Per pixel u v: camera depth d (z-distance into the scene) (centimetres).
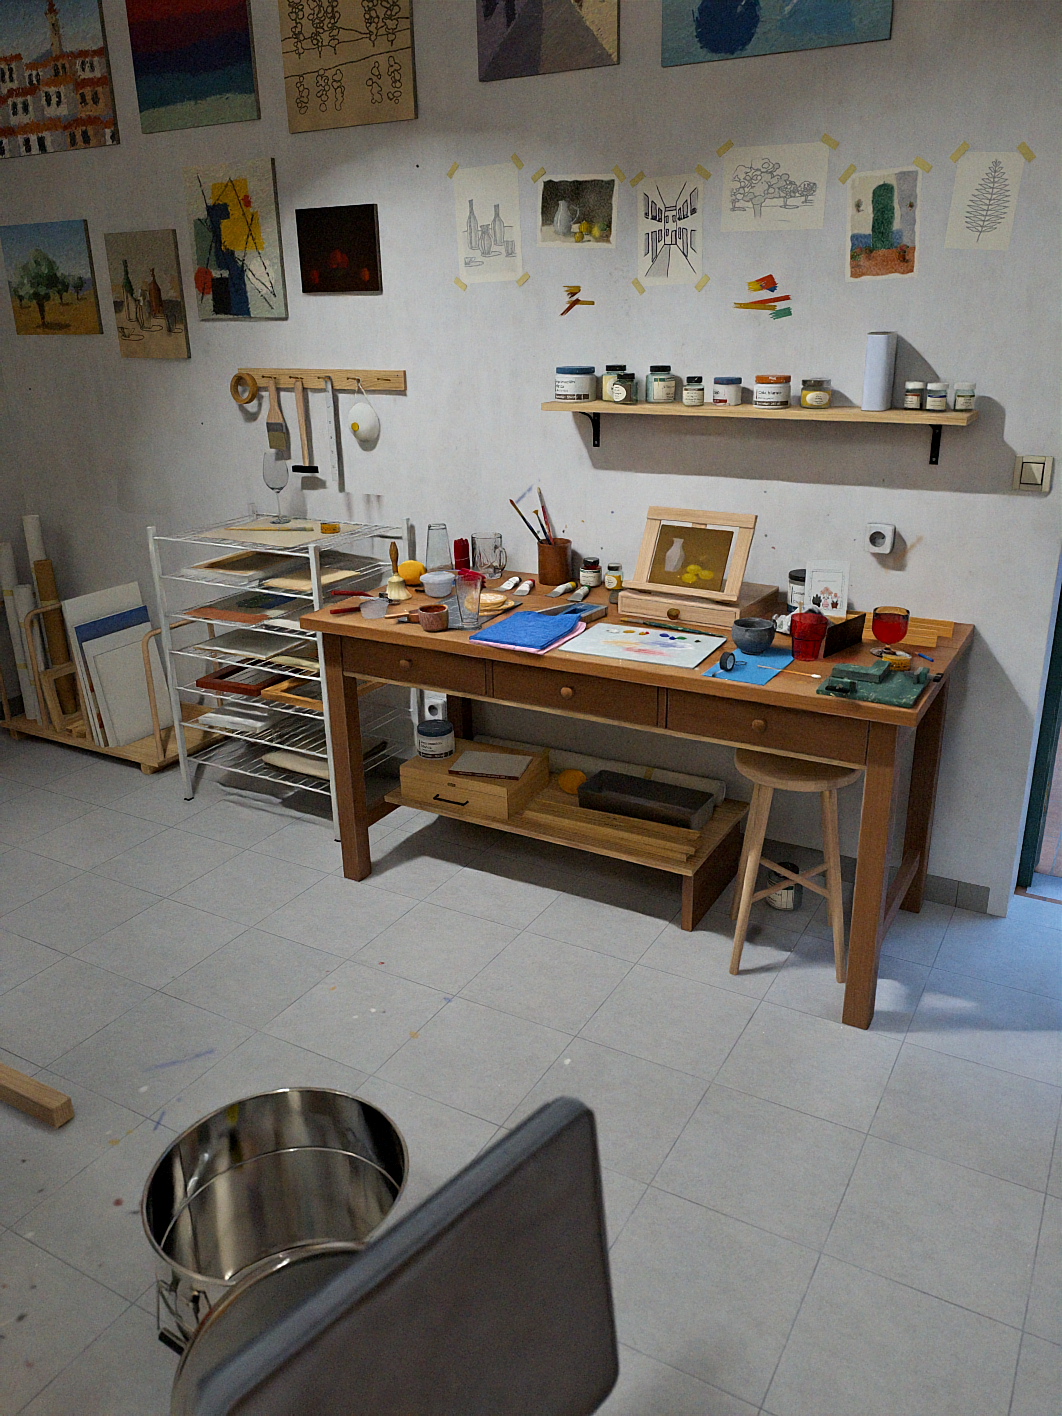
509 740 344.8
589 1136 99.8
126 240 370.9
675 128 272.6
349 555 367.4
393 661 286.1
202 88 336.7
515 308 309.4
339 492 361.2
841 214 259.9
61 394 413.0
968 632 266.9
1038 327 246.9
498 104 293.4
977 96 238.9
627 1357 173.5
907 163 249.7
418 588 318.1
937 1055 240.9
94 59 353.9
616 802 304.1
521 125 292.0
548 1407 100.0
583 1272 102.1
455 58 295.3
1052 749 293.5
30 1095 225.2
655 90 272.2
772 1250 192.5
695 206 276.0
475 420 327.1
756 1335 176.7
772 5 251.7
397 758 384.3
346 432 352.2
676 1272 188.5
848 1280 186.2
